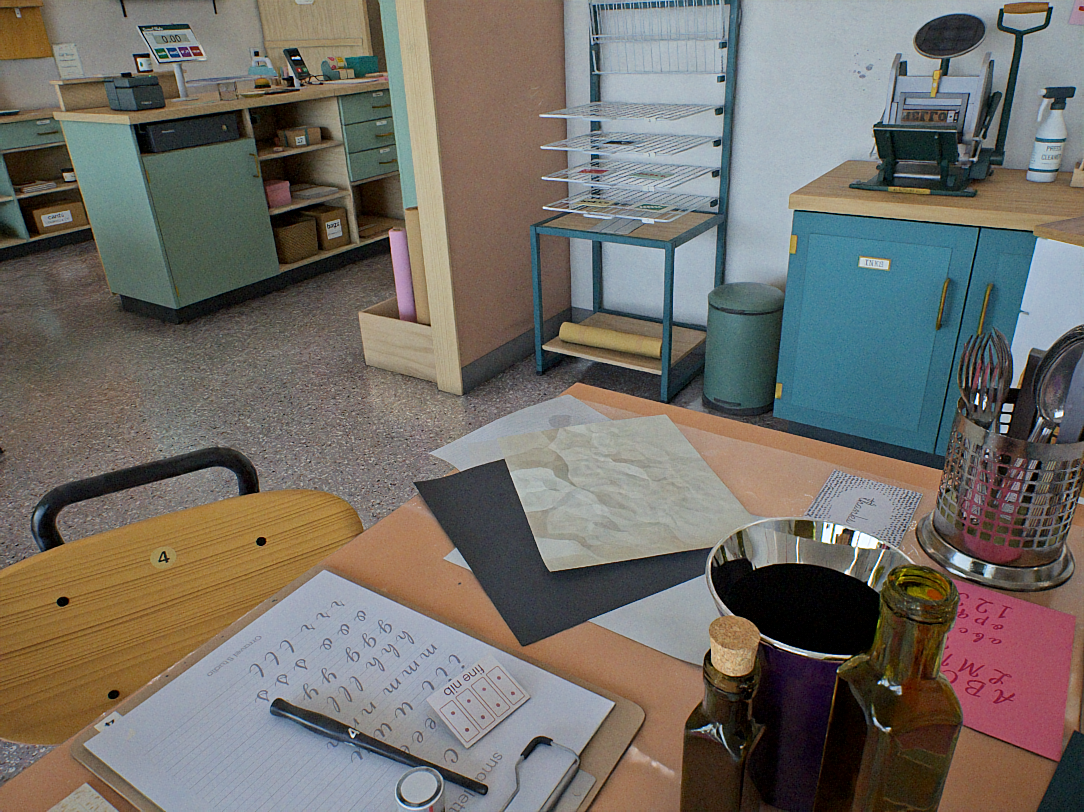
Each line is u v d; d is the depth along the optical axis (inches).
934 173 85.66
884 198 78.55
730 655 16.15
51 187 195.55
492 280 111.84
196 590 31.47
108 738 22.34
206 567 31.40
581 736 21.72
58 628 29.23
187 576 31.16
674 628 25.60
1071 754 20.60
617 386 111.94
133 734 22.45
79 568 29.15
